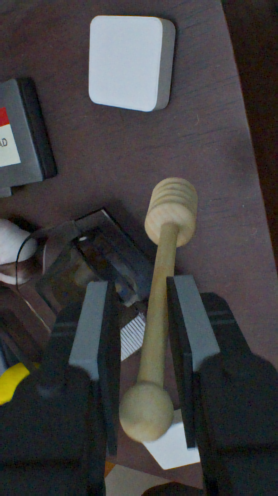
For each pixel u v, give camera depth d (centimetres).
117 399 8.7
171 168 24.8
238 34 21.2
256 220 23.0
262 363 6.4
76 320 9.2
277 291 23.9
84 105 26.6
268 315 24.8
